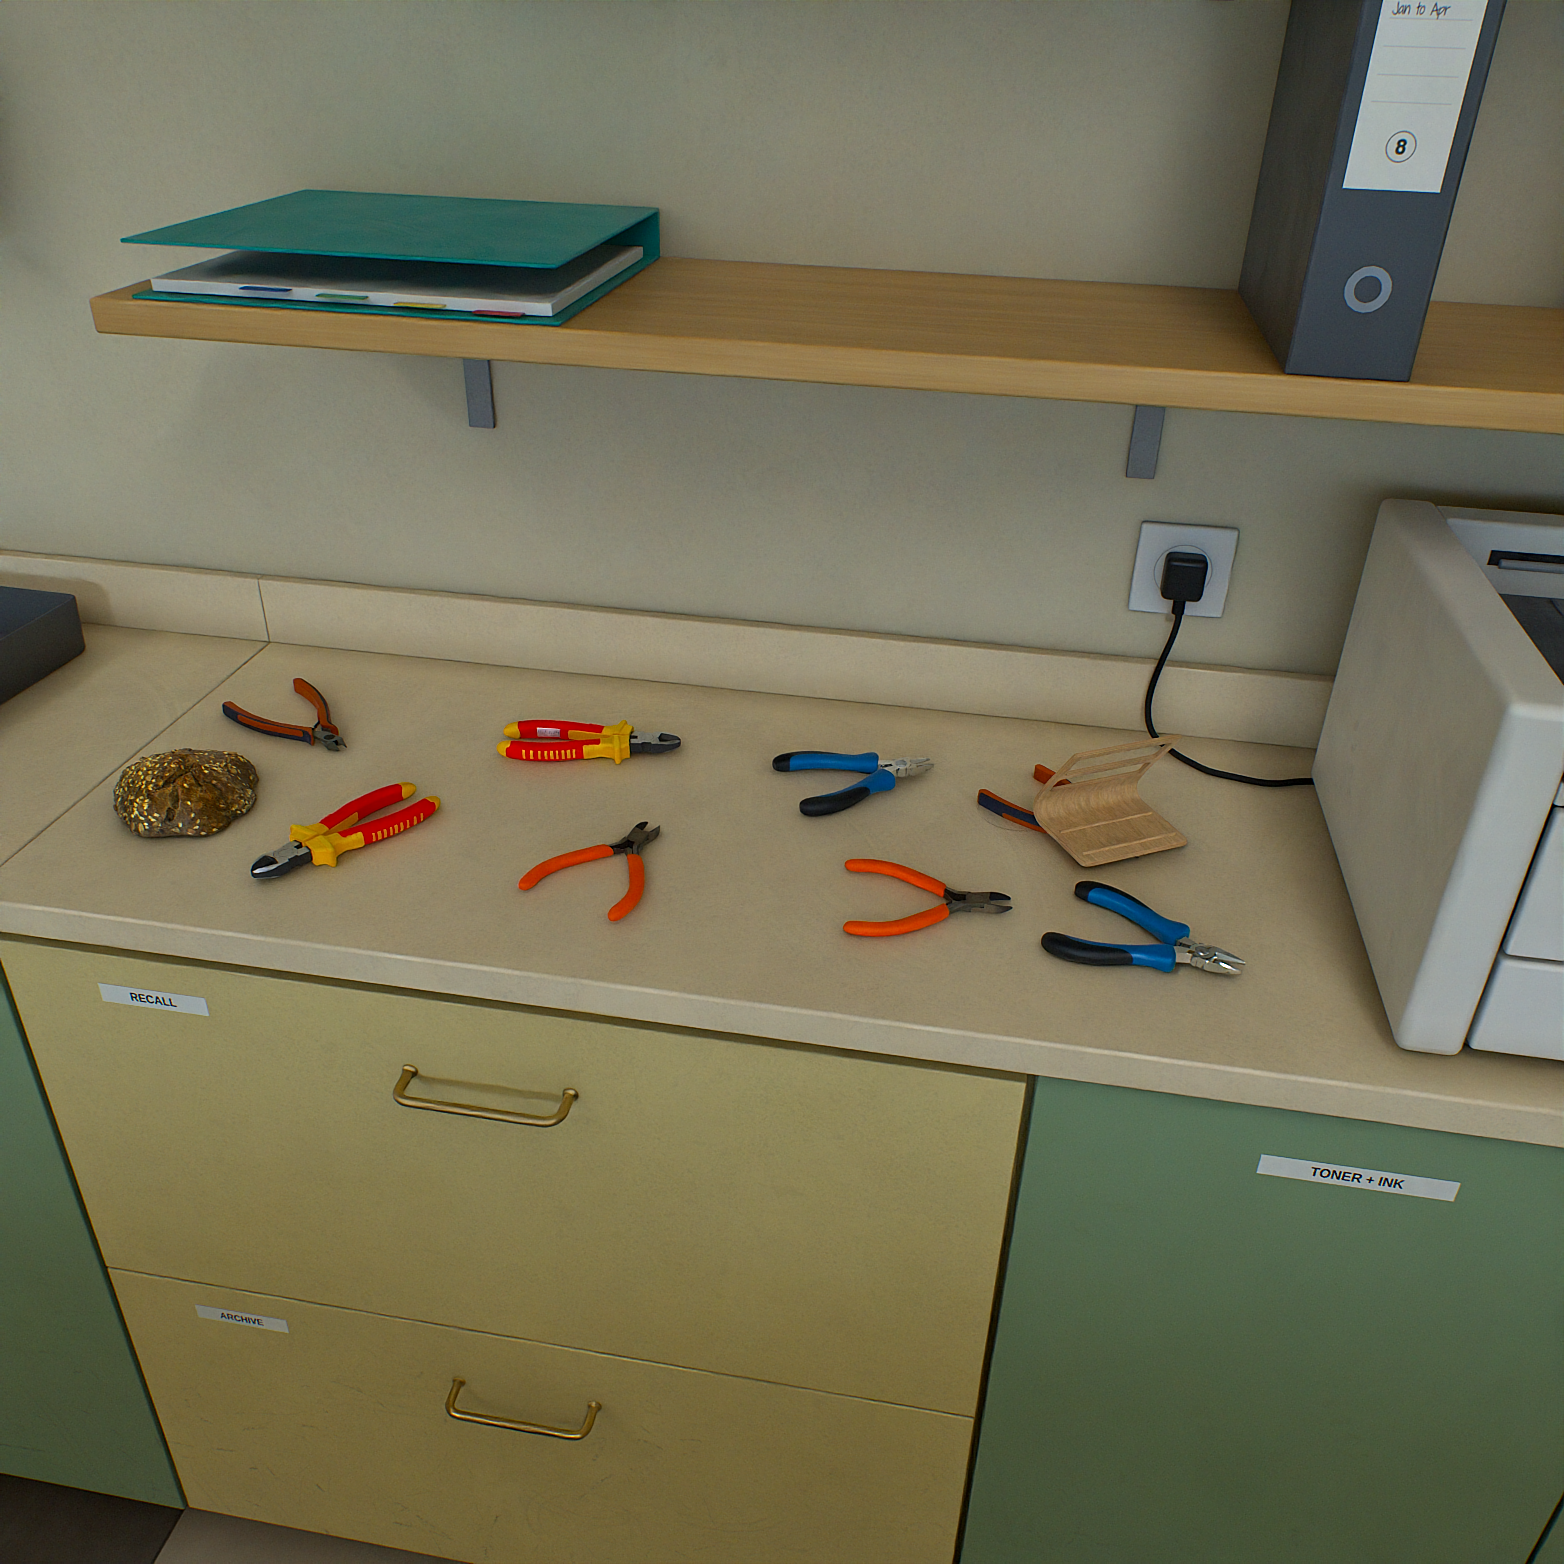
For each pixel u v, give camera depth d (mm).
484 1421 1190
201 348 1271
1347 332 828
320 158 1164
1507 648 824
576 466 1265
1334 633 1218
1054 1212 990
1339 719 1119
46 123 1191
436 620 1354
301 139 1159
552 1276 1128
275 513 1346
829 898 1036
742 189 1117
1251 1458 1089
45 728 1235
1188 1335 1030
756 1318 1109
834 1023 923
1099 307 1011
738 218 1129
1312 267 813
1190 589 1185
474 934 986
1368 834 1002
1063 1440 1119
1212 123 1034
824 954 976
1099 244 1091
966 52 1039
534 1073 1012
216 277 967
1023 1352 1073
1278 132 966
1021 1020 919
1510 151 1009
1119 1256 1001
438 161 1148
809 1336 1109
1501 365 882
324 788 1156
